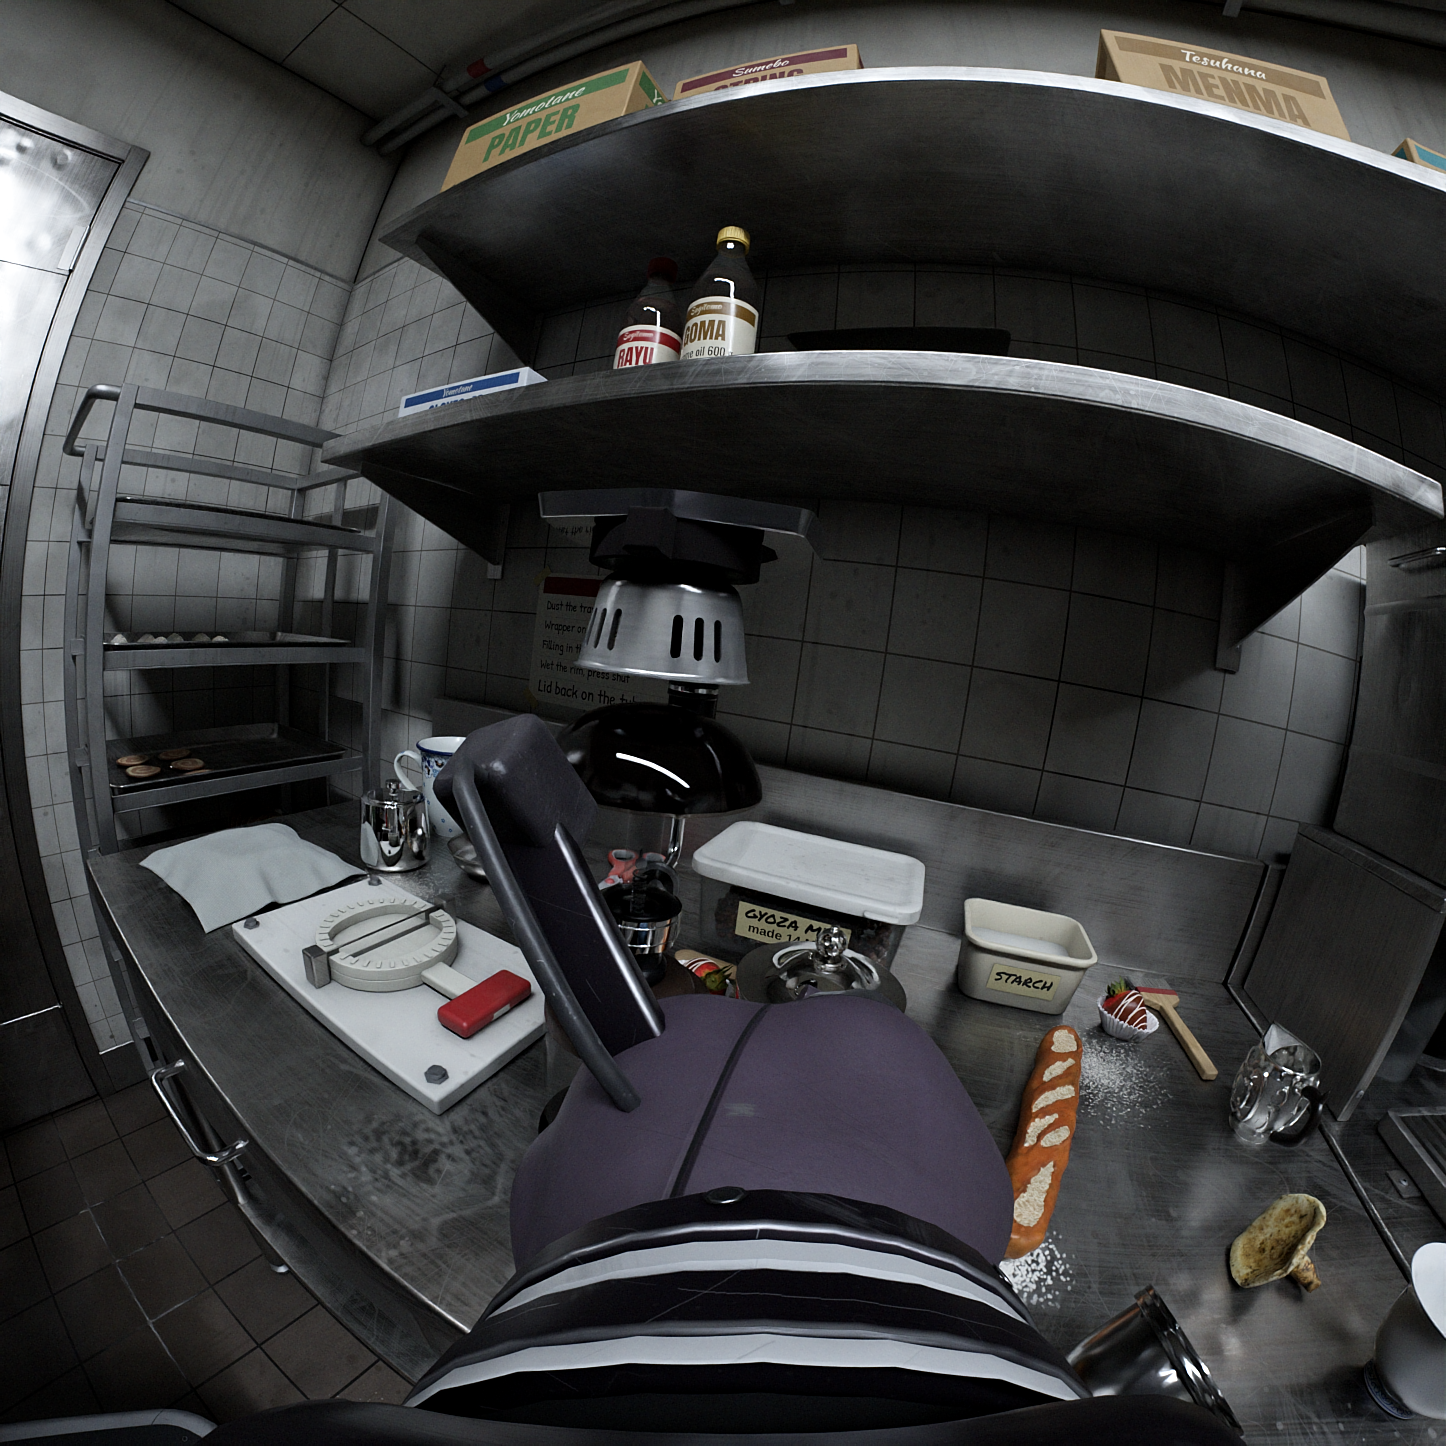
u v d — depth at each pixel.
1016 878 0.560
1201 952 0.469
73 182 0.289
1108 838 0.514
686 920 0.578
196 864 0.436
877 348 0.360
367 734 0.890
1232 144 0.165
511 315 0.725
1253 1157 0.212
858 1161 0.053
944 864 0.593
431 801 0.681
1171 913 0.485
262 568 1.037
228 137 0.508
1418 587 0.237
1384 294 0.185
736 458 0.527
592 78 0.416
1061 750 0.554
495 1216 0.216
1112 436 0.300
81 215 0.344
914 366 0.312
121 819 0.804
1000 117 0.269
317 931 0.375
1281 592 0.345
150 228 0.491
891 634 0.621
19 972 0.549
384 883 0.516
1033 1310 0.161
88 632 0.435
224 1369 0.311
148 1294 0.354
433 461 0.598
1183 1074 0.324
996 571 0.564
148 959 0.313
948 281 0.530
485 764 0.086
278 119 0.576
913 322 0.558
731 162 0.415
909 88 0.268
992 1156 0.064
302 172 0.718
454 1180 0.232
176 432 0.758
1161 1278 0.153
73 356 0.484
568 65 0.697
